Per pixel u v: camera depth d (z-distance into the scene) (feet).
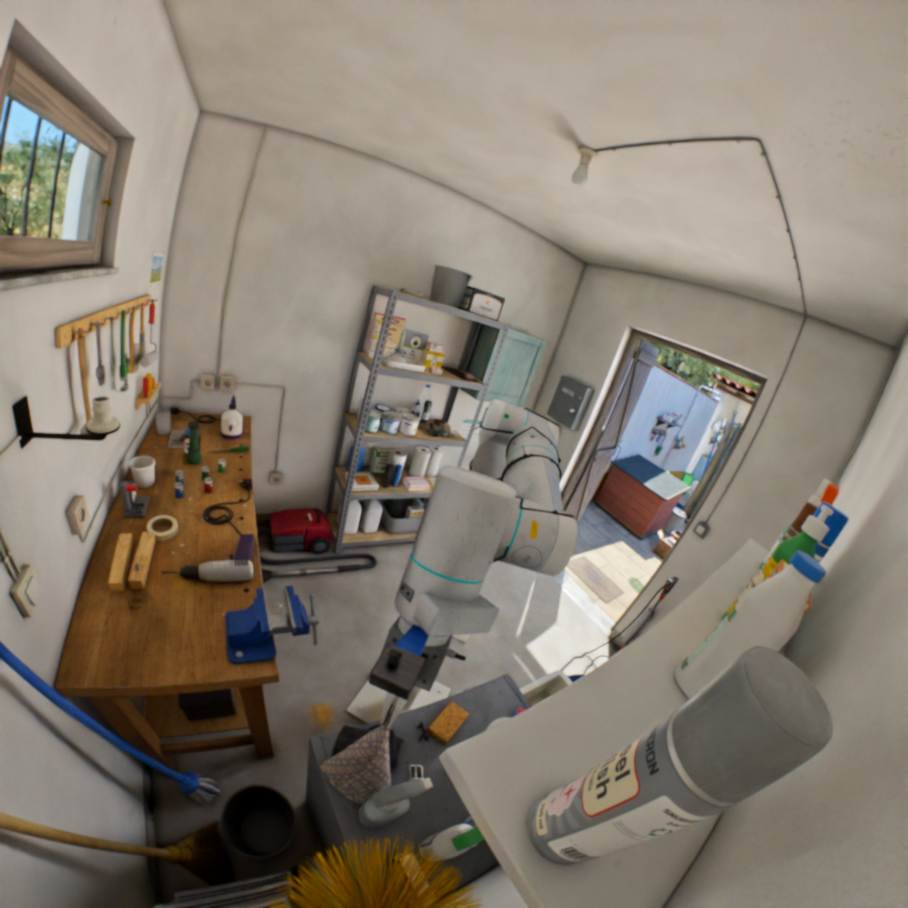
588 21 1.294
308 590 6.616
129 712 2.097
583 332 8.695
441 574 1.230
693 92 1.536
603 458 9.827
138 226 2.898
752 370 5.122
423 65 2.299
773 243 2.927
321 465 7.927
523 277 7.899
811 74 0.801
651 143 2.450
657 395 13.645
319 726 4.208
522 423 2.606
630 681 0.982
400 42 1.982
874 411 3.000
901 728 0.229
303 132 4.318
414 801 1.829
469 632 1.230
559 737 0.762
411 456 9.030
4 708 0.869
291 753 3.684
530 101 2.523
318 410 7.252
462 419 9.213
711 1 0.752
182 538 3.296
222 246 4.822
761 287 4.305
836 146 1.143
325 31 1.866
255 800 2.738
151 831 1.966
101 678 1.686
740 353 5.308
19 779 0.742
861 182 1.240
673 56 1.296
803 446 4.318
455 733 2.434
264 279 5.466
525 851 0.471
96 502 2.772
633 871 0.416
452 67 2.258
